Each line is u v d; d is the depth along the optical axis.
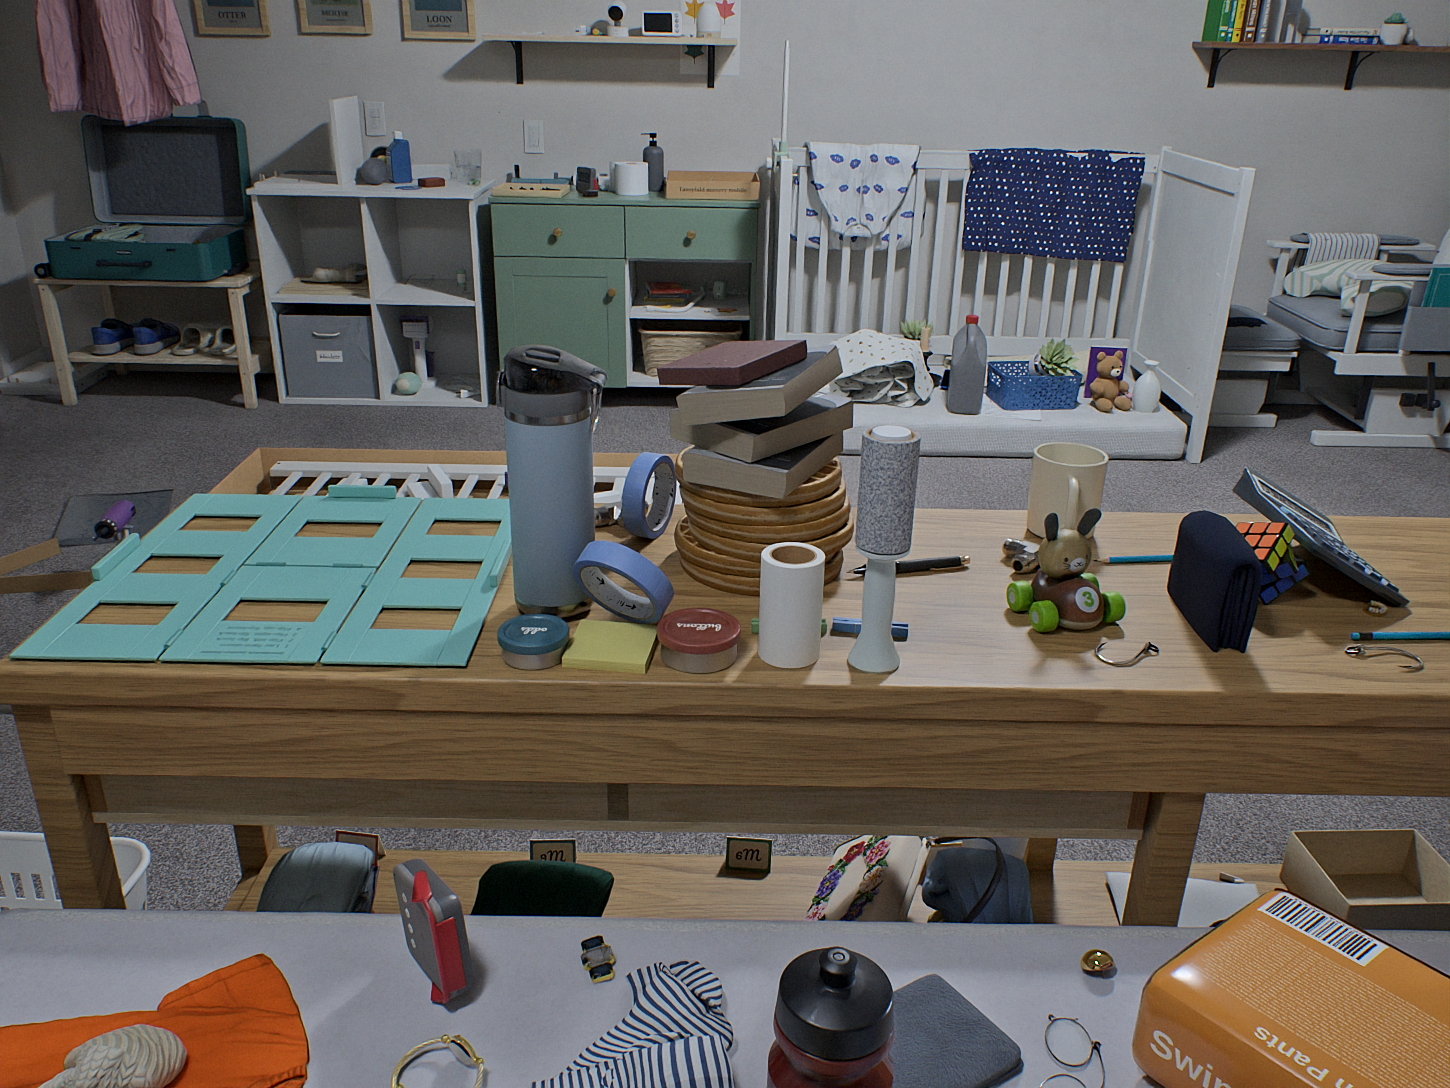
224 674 1.038
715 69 4.186
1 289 4.325
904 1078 0.824
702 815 1.129
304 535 1.320
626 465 3.433
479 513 1.372
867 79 4.199
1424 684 1.059
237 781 1.115
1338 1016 0.784
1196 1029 0.790
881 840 1.481
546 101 4.231
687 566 1.237
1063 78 4.196
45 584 2.830
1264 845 2.026
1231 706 1.045
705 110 4.242
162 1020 0.875
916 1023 0.871
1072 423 3.808
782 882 1.552
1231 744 1.065
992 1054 0.845
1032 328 4.555
